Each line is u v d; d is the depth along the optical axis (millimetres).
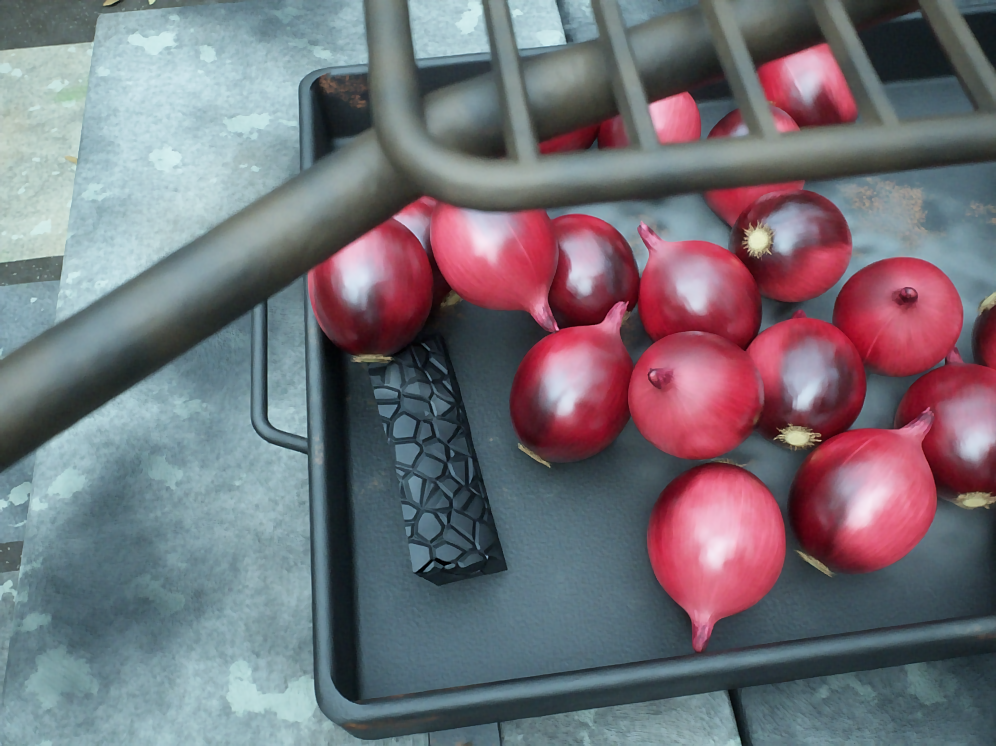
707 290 518
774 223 535
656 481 539
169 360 168
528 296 508
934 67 698
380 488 538
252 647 501
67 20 1501
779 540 458
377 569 513
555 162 155
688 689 457
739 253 554
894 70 695
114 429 570
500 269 492
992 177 658
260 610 512
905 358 512
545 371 496
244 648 501
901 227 635
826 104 611
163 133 699
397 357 532
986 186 654
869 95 163
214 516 540
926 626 432
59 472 555
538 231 497
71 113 1390
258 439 566
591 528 524
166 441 566
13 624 510
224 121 705
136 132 700
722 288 519
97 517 540
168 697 488
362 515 529
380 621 498
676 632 494
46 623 509
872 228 635
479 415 562
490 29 174
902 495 454
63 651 501
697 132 612
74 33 1484
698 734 477
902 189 653
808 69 608
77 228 652
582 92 183
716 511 454
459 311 602
